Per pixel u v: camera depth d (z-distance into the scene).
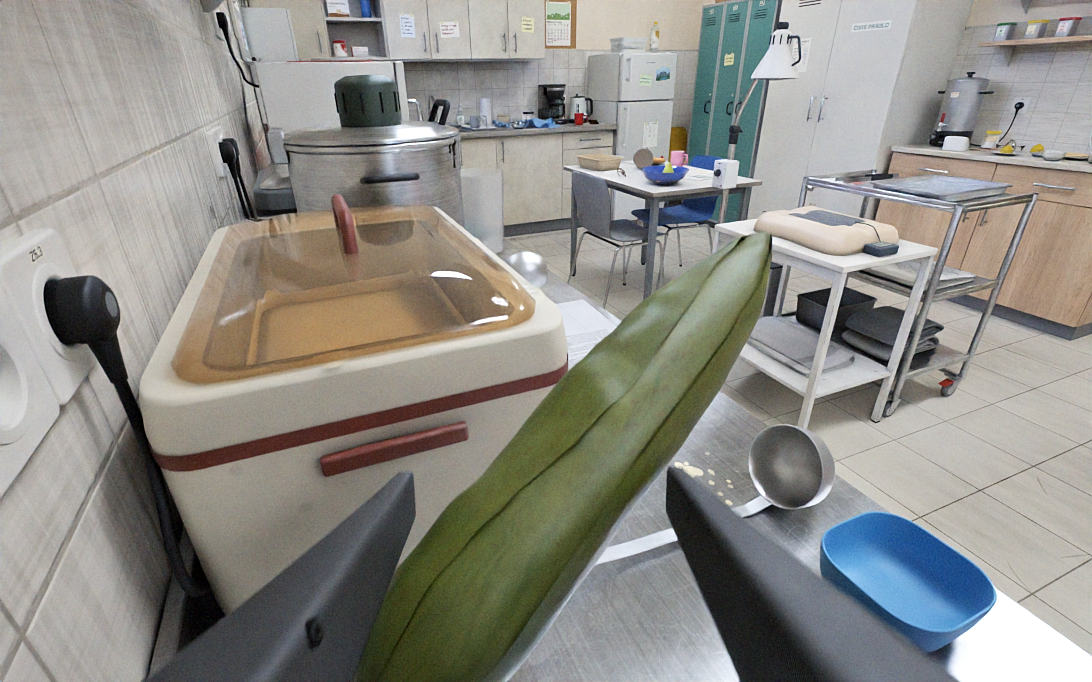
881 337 2.135
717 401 0.688
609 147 4.669
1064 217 2.598
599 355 0.136
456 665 0.097
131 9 0.608
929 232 3.185
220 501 0.335
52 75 0.368
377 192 0.810
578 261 4.039
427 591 0.103
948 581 0.417
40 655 0.238
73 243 0.349
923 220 3.204
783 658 0.067
